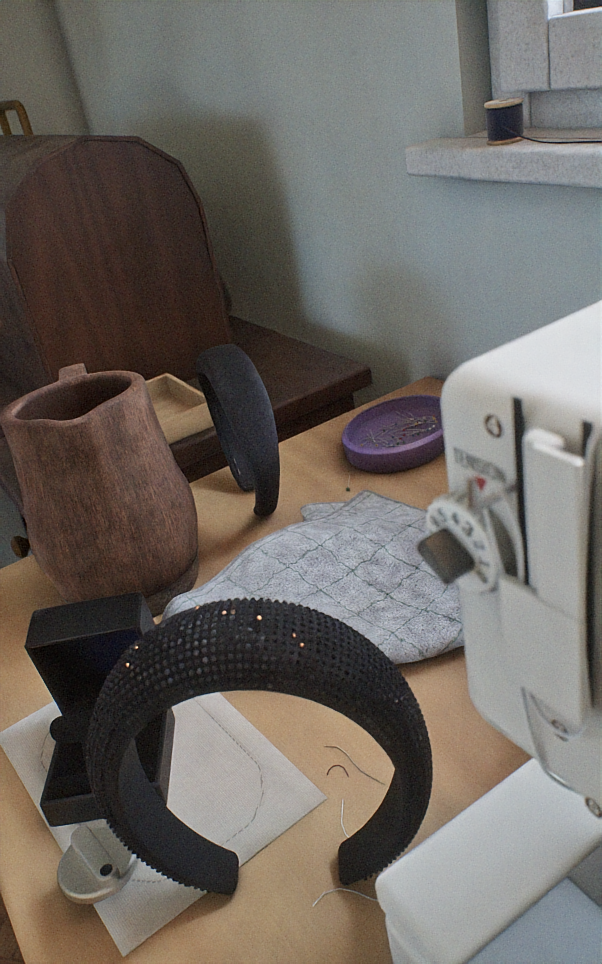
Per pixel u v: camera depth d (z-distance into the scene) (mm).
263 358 1037
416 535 625
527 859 319
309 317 1154
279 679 325
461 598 273
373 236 953
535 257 756
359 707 335
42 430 553
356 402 1137
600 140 637
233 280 1314
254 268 1236
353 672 335
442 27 740
